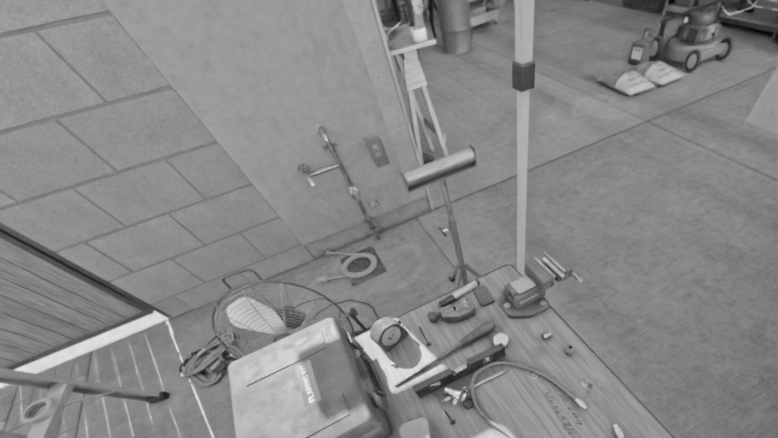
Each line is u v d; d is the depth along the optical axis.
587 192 2.174
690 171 2.210
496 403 0.600
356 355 0.627
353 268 1.938
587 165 2.359
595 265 1.789
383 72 1.487
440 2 3.626
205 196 1.494
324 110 1.483
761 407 1.279
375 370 0.653
